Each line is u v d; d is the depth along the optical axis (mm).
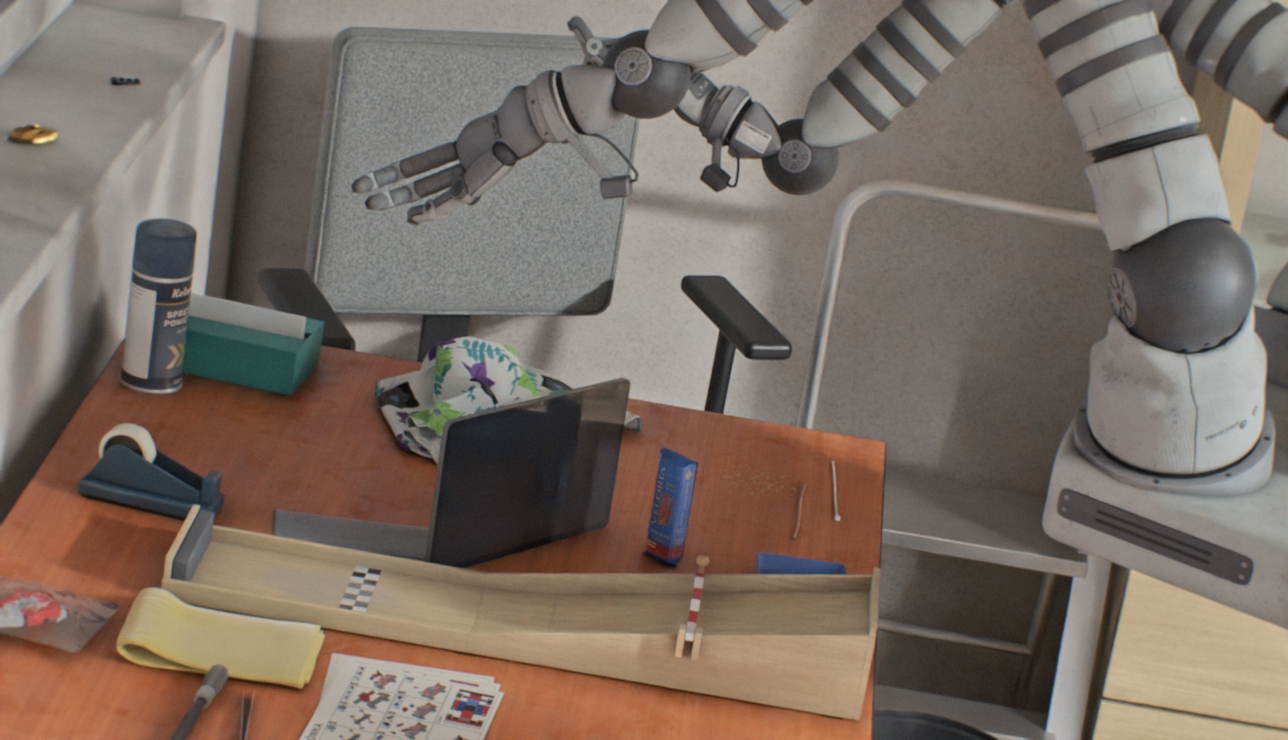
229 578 3185
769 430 3752
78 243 3565
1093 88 2836
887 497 4408
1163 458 2893
